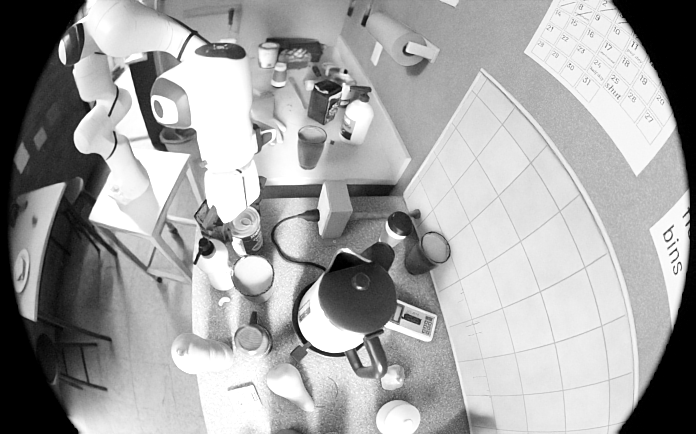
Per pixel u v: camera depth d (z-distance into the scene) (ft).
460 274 1.728
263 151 2.375
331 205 1.698
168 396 2.731
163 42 0.852
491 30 1.125
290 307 1.657
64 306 2.439
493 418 1.163
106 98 1.190
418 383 1.541
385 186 2.725
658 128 0.283
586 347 0.669
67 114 2.562
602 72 0.507
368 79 3.192
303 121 2.786
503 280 1.320
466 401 1.483
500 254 1.353
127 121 5.698
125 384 2.434
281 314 1.613
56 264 2.557
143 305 3.463
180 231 4.528
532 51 0.887
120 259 3.701
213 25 3.416
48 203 1.558
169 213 4.649
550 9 0.621
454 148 1.723
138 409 2.271
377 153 2.780
